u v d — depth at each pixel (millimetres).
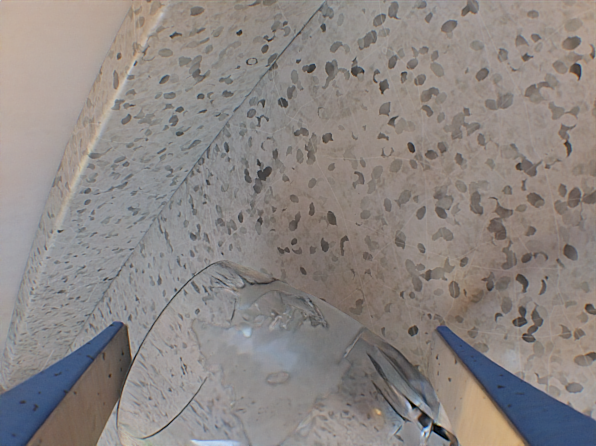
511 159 124
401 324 156
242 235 202
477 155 131
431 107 138
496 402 91
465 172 134
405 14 138
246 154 194
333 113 162
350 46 153
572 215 115
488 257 133
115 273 281
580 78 108
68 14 126
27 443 70
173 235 238
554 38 110
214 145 206
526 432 78
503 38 120
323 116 165
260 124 186
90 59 148
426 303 149
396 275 155
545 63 113
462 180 135
